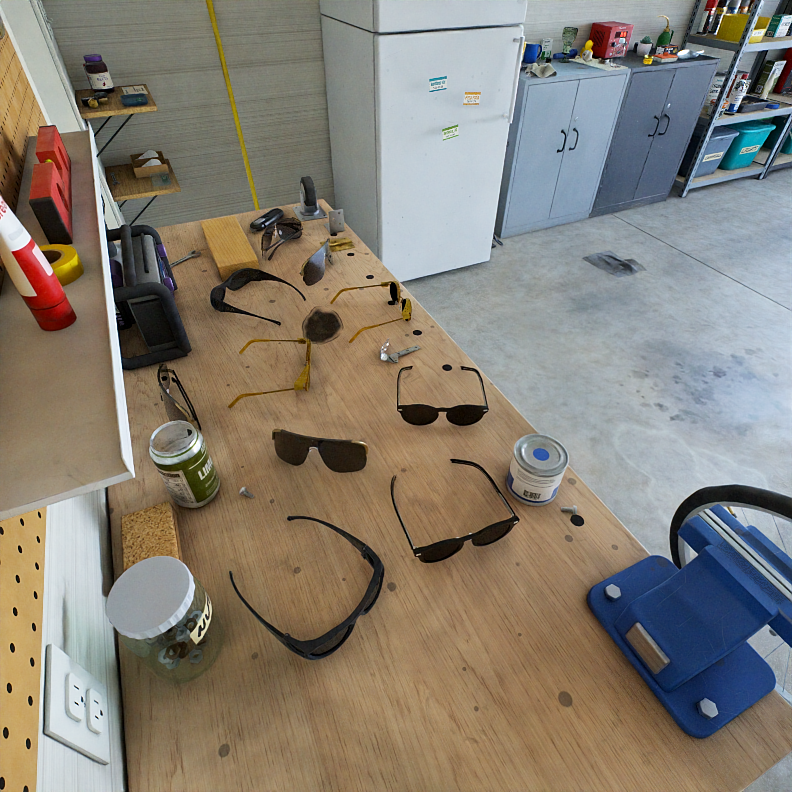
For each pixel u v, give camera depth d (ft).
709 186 12.985
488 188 8.675
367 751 1.612
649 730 1.659
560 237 10.796
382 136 7.296
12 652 1.032
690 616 1.692
